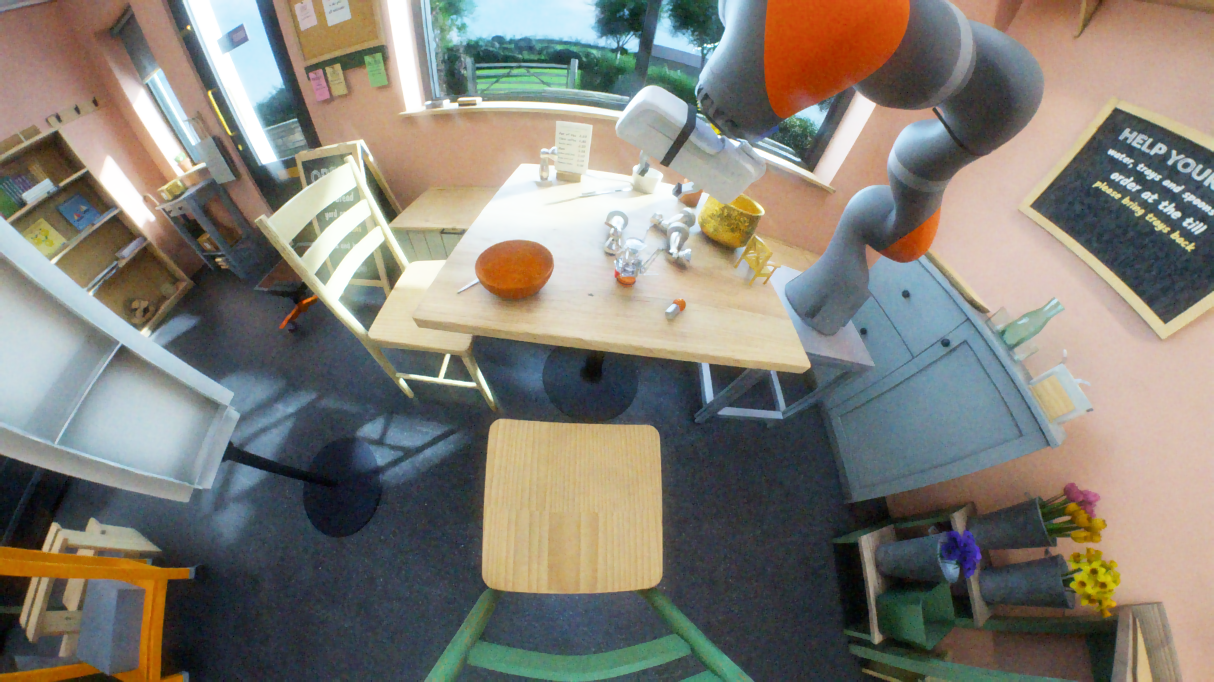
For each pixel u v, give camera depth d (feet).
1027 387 0.884
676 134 0.879
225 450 1.008
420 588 1.945
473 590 2.058
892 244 1.369
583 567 1.344
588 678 0.648
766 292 1.650
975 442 1.305
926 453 1.852
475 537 2.407
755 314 1.487
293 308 3.776
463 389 3.461
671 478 3.087
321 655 1.167
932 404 1.904
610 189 2.278
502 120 3.249
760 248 1.514
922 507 2.209
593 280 1.460
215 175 2.669
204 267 4.067
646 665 0.691
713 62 0.577
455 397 3.373
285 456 2.331
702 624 2.018
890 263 2.614
